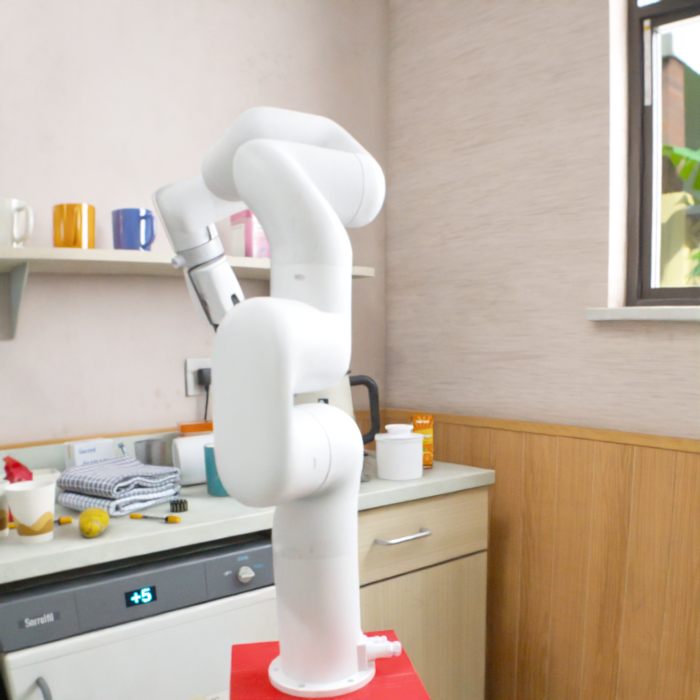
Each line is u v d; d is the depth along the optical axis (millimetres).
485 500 1521
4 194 1123
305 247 637
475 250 1611
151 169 1328
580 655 1574
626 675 1491
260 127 711
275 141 650
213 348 615
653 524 1387
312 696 724
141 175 1315
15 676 840
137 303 1369
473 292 1638
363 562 1291
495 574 1725
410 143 1703
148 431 1429
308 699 722
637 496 1404
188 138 1372
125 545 932
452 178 1623
